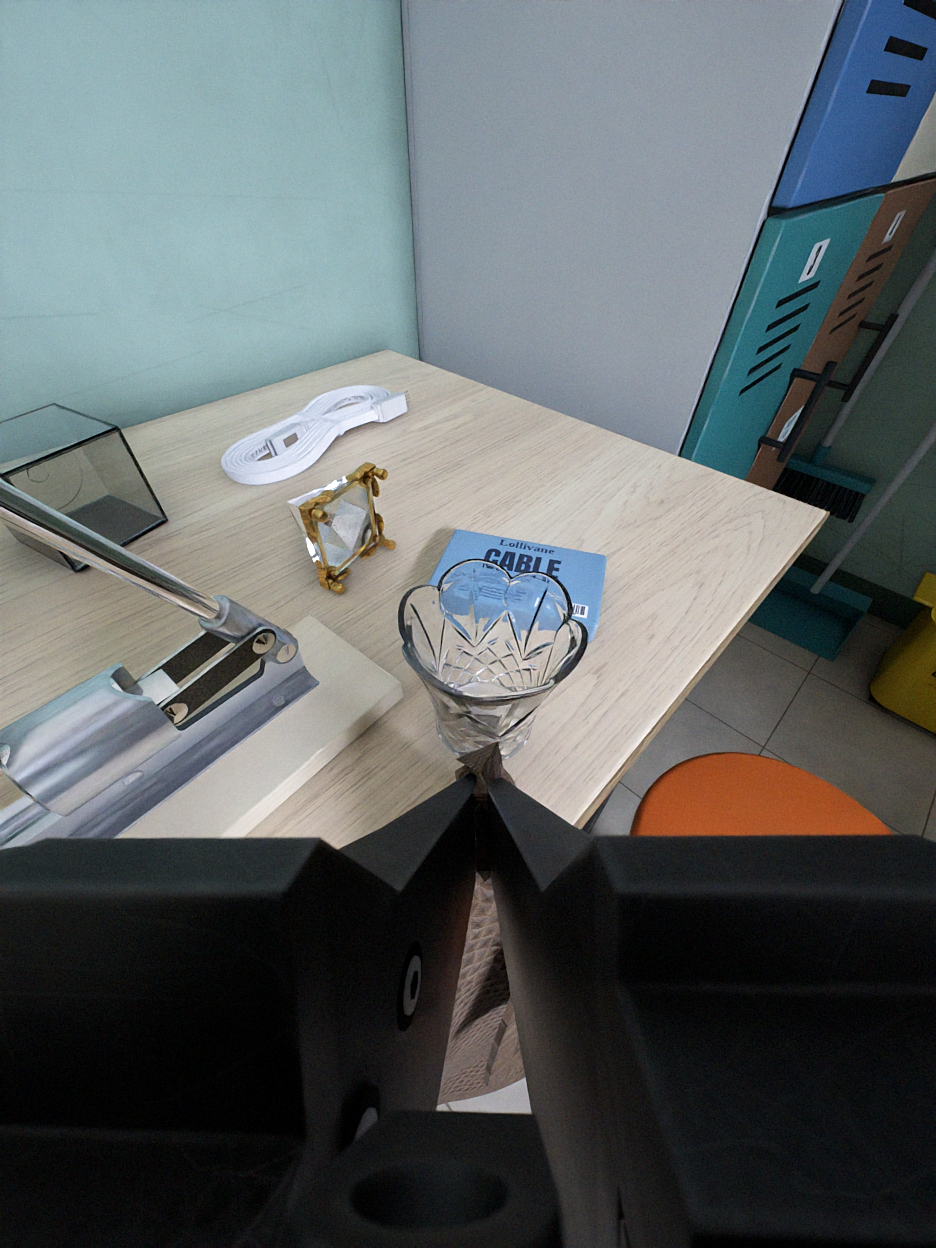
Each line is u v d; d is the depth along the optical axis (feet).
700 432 1.616
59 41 1.139
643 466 1.453
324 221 1.743
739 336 1.400
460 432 1.605
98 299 1.421
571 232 1.563
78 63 1.175
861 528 3.707
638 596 1.058
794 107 1.093
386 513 1.276
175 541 1.189
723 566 1.130
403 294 2.117
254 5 1.336
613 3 1.212
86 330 1.438
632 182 1.379
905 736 3.566
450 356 2.204
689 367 1.527
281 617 1.010
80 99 1.206
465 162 1.687
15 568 1.116
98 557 0.488
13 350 1.351
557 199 1.541
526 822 0.237
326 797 0.744
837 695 3.817
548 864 0.187
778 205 1.201
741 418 1.846
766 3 1.043
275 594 1.058
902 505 3.866
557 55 1.347
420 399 1.790
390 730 0.825
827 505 4.026
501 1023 0.511
